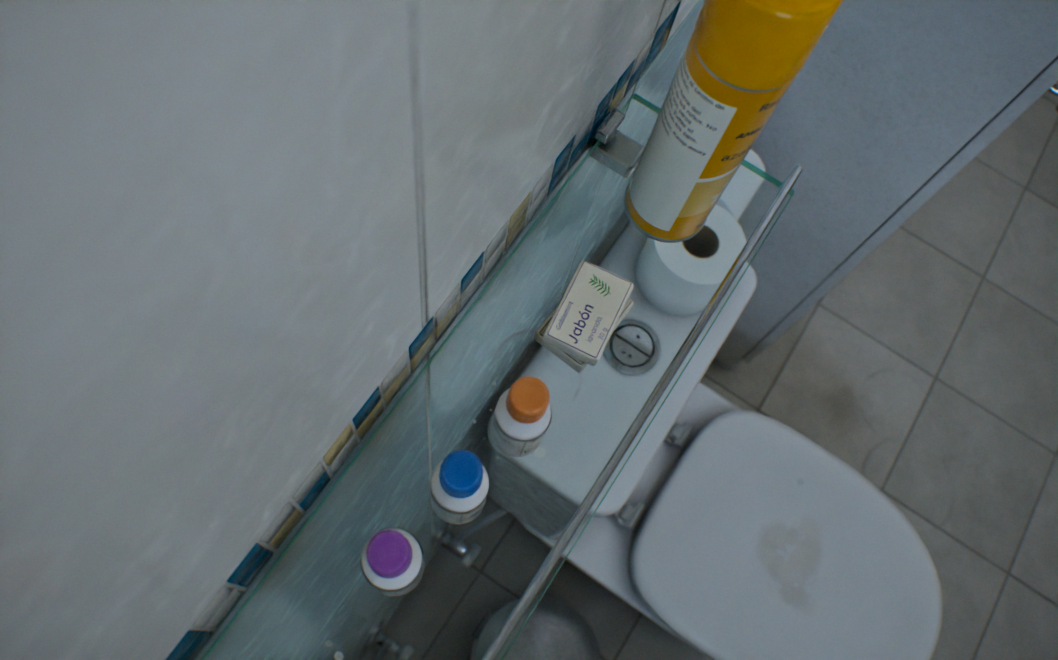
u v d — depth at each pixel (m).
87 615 0.279
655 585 1.213
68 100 0.142
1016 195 2.084
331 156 0.243
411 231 0.349
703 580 1.219
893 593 1.238
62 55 0.135
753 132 0.439
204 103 0.176
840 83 1.047
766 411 1.812
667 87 0.754
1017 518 1.778
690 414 1.361
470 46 0.287
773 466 1.291
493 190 0.427
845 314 1.915
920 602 1.239
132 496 0.257
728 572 1.225
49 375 0.182
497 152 0.393
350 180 0.265
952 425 1.842
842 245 1.290
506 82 0.345
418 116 0.285
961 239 2.020
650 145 0.492
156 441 0.249
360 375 0.409
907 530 1.278
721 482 1.273
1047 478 1.819
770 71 0.386
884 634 1.215
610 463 0.465
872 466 1.790
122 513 0.257
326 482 0.476
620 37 0.478
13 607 0.229
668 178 0.488
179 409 0.251
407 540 0.392
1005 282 1.989
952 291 1.965
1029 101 0.915
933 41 0.925
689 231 0.541
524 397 0.421
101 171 0.159
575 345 0.489
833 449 1.795
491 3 0.281
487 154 0.381
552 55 0.380
